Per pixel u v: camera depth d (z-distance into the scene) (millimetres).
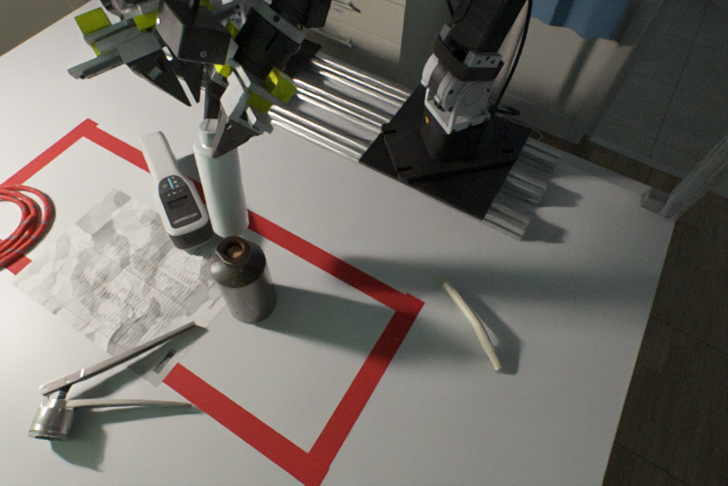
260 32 467
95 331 663
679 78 2197
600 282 719
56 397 615
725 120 2051
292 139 867
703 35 2381
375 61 1582
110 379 628
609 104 1834
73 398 614
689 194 737
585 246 753
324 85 948
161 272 714
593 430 604
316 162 838
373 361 647
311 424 602
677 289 1603
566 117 1901
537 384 634
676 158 1926
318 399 619
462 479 571
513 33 1407
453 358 651
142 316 676
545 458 585
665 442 1341
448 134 728
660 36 2370
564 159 856
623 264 736
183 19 416
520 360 651
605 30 1427
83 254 729
